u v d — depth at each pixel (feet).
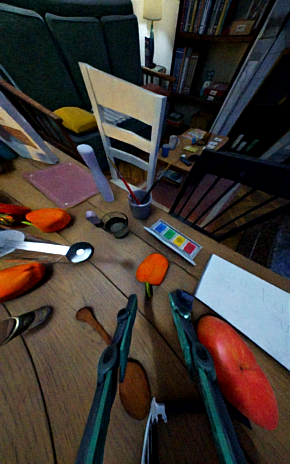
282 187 1.265
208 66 6.369
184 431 0.704
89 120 4.235
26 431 0.709
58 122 3.593
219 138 4.594
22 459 0.689
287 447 0.722
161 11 6.268
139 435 0.695
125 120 5.078
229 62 6.034
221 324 0.723
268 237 2.980
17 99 4.275
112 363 0.351
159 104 1.499
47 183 1.562
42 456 0.688
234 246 3.725
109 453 0.683
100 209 1.386
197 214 4.367
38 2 4.261
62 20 4.395
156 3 6.067
